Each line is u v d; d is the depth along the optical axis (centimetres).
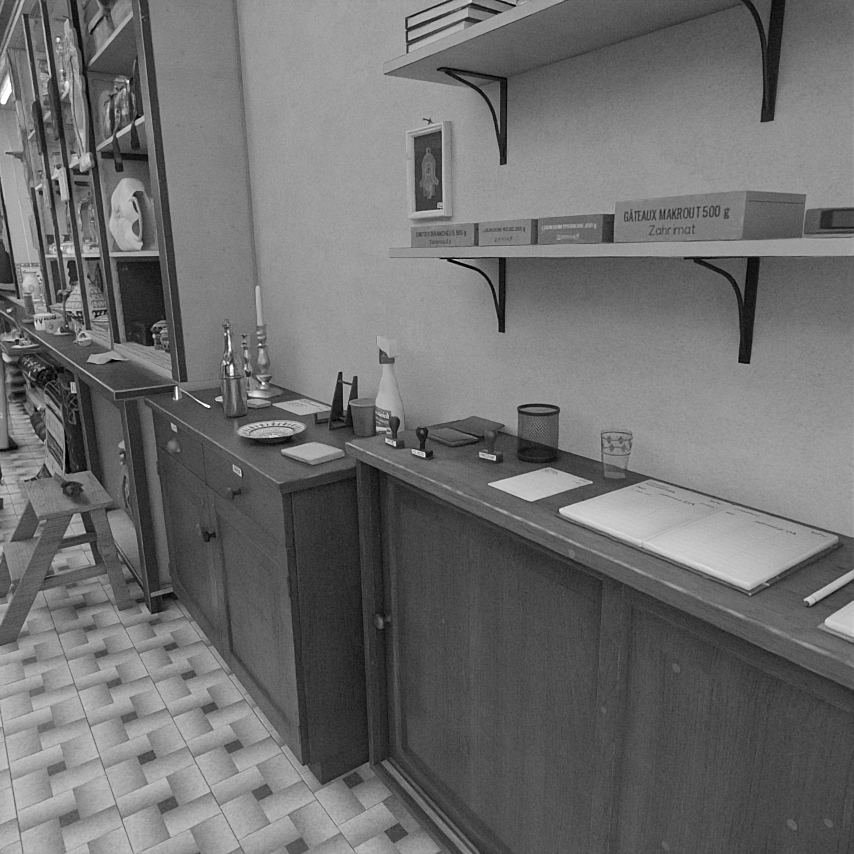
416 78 132.8
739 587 80.0
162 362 267.9
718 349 106.1
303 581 154.5
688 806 89.1
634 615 92.4
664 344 113.9
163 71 220.5
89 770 176.3
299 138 207.9
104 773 175.2
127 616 251.3
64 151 360.9
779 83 92.7
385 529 149.1
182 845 153.5
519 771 122.7
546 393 138.3
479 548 122.1
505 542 116.6
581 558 93.1
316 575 156.2
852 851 72.0
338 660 164.4
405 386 180.9
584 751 107.9
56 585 242.5
